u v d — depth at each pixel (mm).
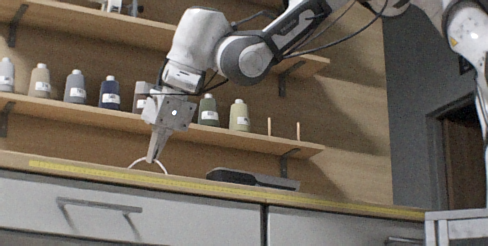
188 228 1792
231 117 2615
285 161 2720
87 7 2575
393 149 5474
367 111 2931
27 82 2420
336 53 2945
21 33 2455
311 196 1942
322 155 2795
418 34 5417
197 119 2630
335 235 1947
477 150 5290
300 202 1924
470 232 1621
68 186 1703
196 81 1861
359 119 2905
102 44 2562
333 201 1964
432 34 5290
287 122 2772
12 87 2311
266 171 2684
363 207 1996
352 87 2932
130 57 2591
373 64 3005
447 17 1921
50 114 2381
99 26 2477
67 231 1674
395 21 5657
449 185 5132
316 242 1919
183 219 1793
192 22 1885
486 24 1889
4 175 1650
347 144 2852
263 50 1854
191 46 1884
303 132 2788
